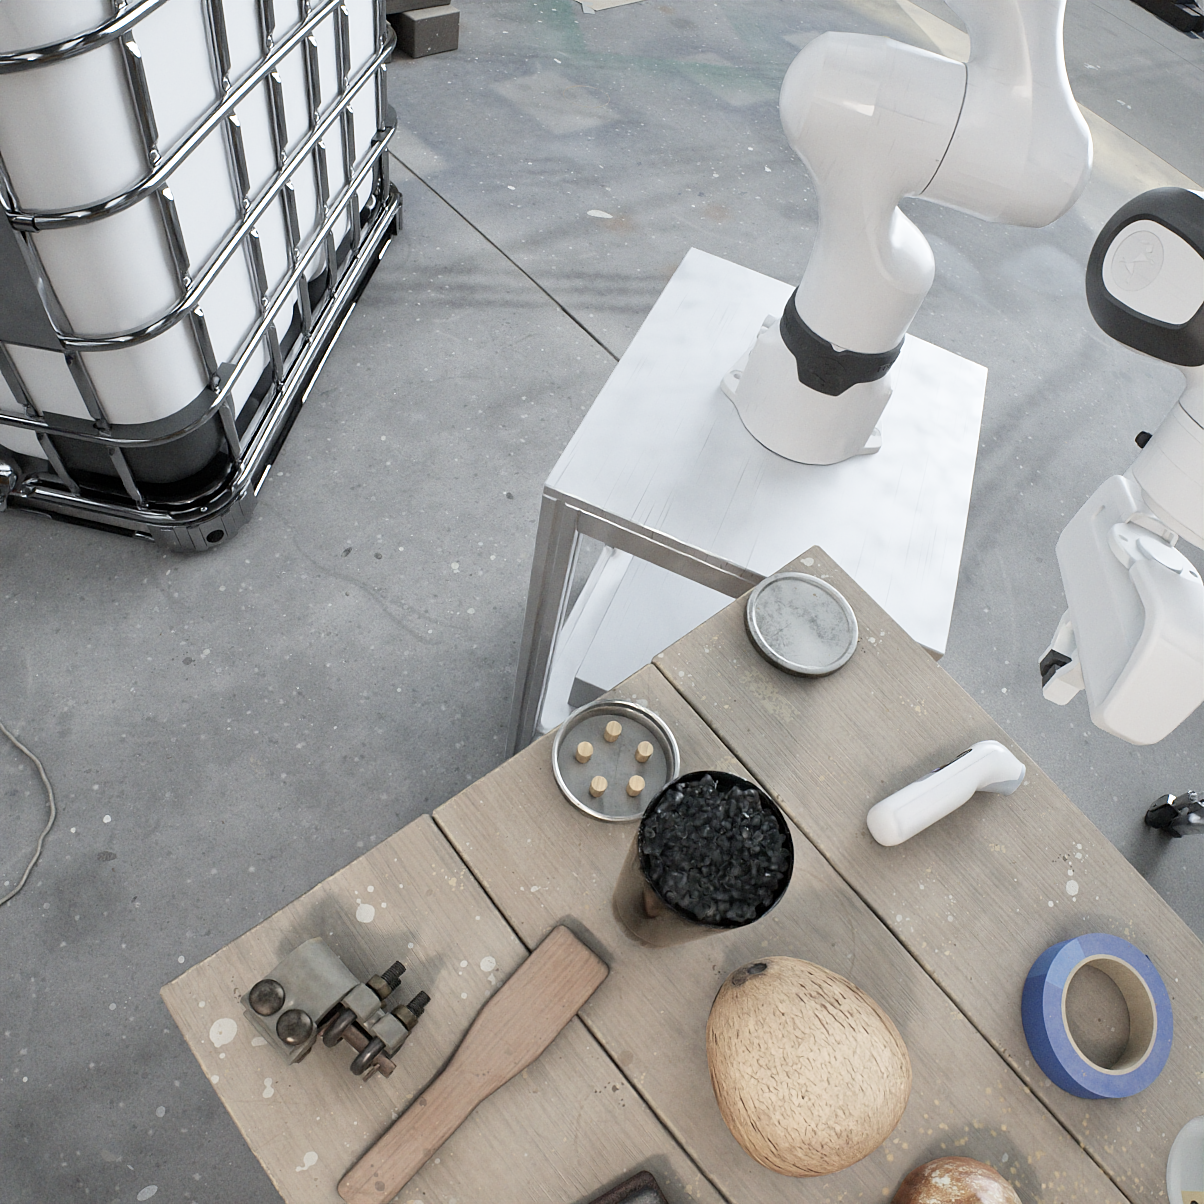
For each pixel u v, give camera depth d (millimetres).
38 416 1249
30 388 1206
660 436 826
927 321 2296
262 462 1667
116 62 853
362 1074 439
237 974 457
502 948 490
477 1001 471
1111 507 485
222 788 1302
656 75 2905
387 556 1591
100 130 884
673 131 2673
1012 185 566
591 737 572
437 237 2155
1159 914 562
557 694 1325
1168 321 375
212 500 1469
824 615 653
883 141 566
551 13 3109
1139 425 2217
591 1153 435
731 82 2973
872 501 824
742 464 822
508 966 485
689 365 891
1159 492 396
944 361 972
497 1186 418
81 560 1480
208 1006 444
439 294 2028
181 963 1148
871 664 645
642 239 2286
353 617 1509
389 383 1838
